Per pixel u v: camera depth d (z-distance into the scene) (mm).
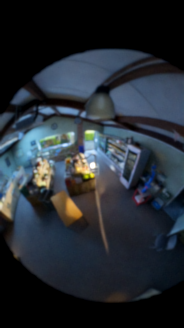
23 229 849
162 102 600
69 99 1235
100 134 5050
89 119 4850
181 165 1840
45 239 1144
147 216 2504
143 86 444
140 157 2593
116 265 1061
